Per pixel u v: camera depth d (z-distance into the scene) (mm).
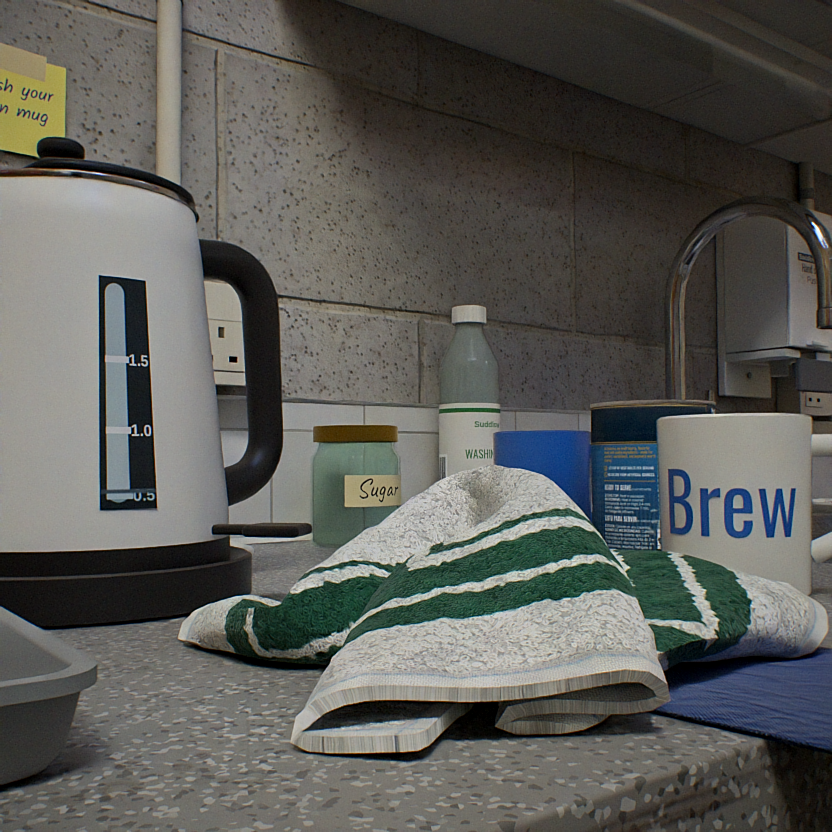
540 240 1038
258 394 565
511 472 357
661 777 208
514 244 1013
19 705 196
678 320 1054
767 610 306
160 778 207
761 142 1241
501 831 179
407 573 298
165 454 434
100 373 419
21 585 388
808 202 1349
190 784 203
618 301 1116
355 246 885
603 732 240
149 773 210
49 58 717
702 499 469
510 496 350
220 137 803
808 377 1159
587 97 1095
